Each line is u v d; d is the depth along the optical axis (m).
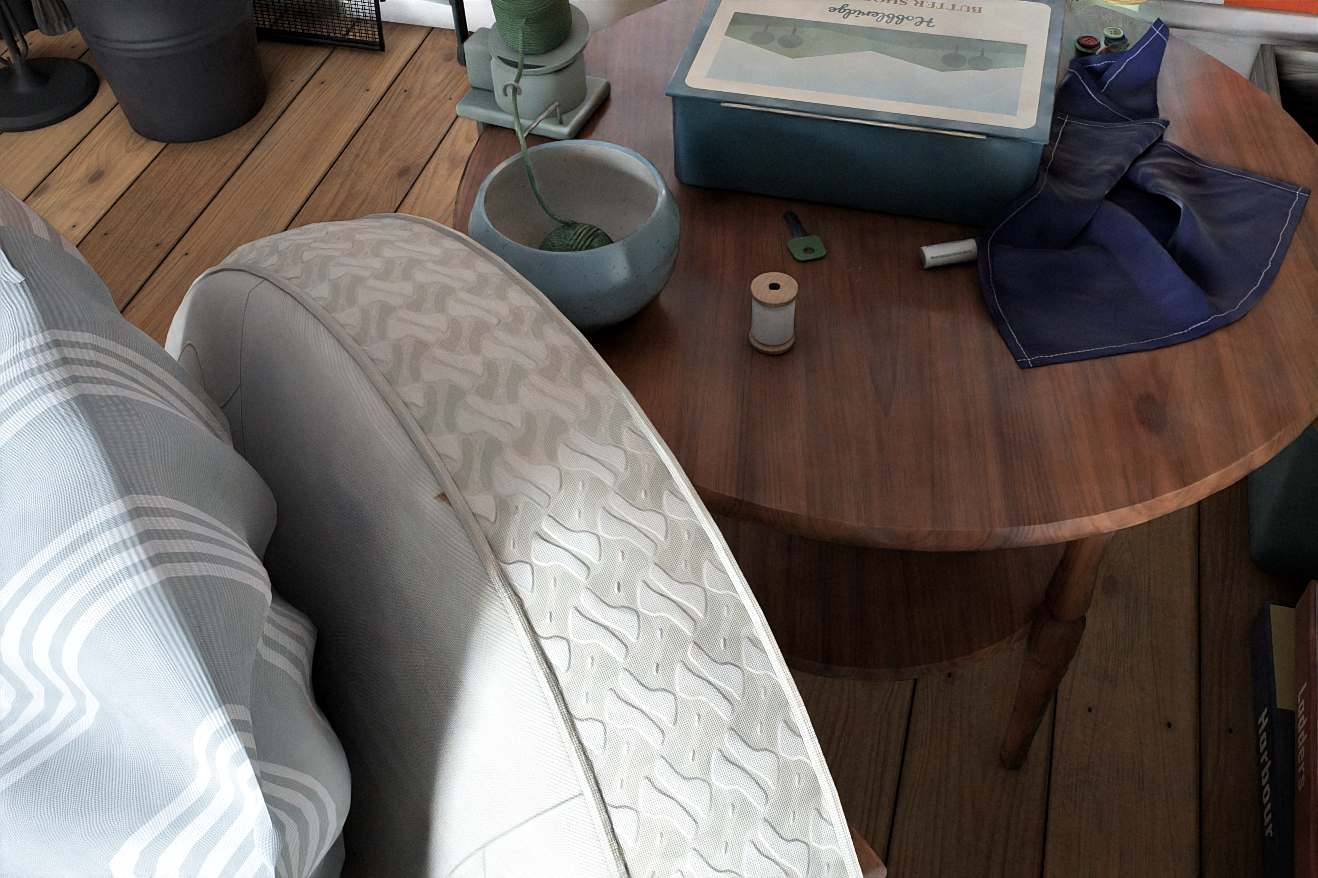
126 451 0.395
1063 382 0.758
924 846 1.113
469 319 0.500
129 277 1.660
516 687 0.415
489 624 0.423
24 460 0.402
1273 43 1.718
